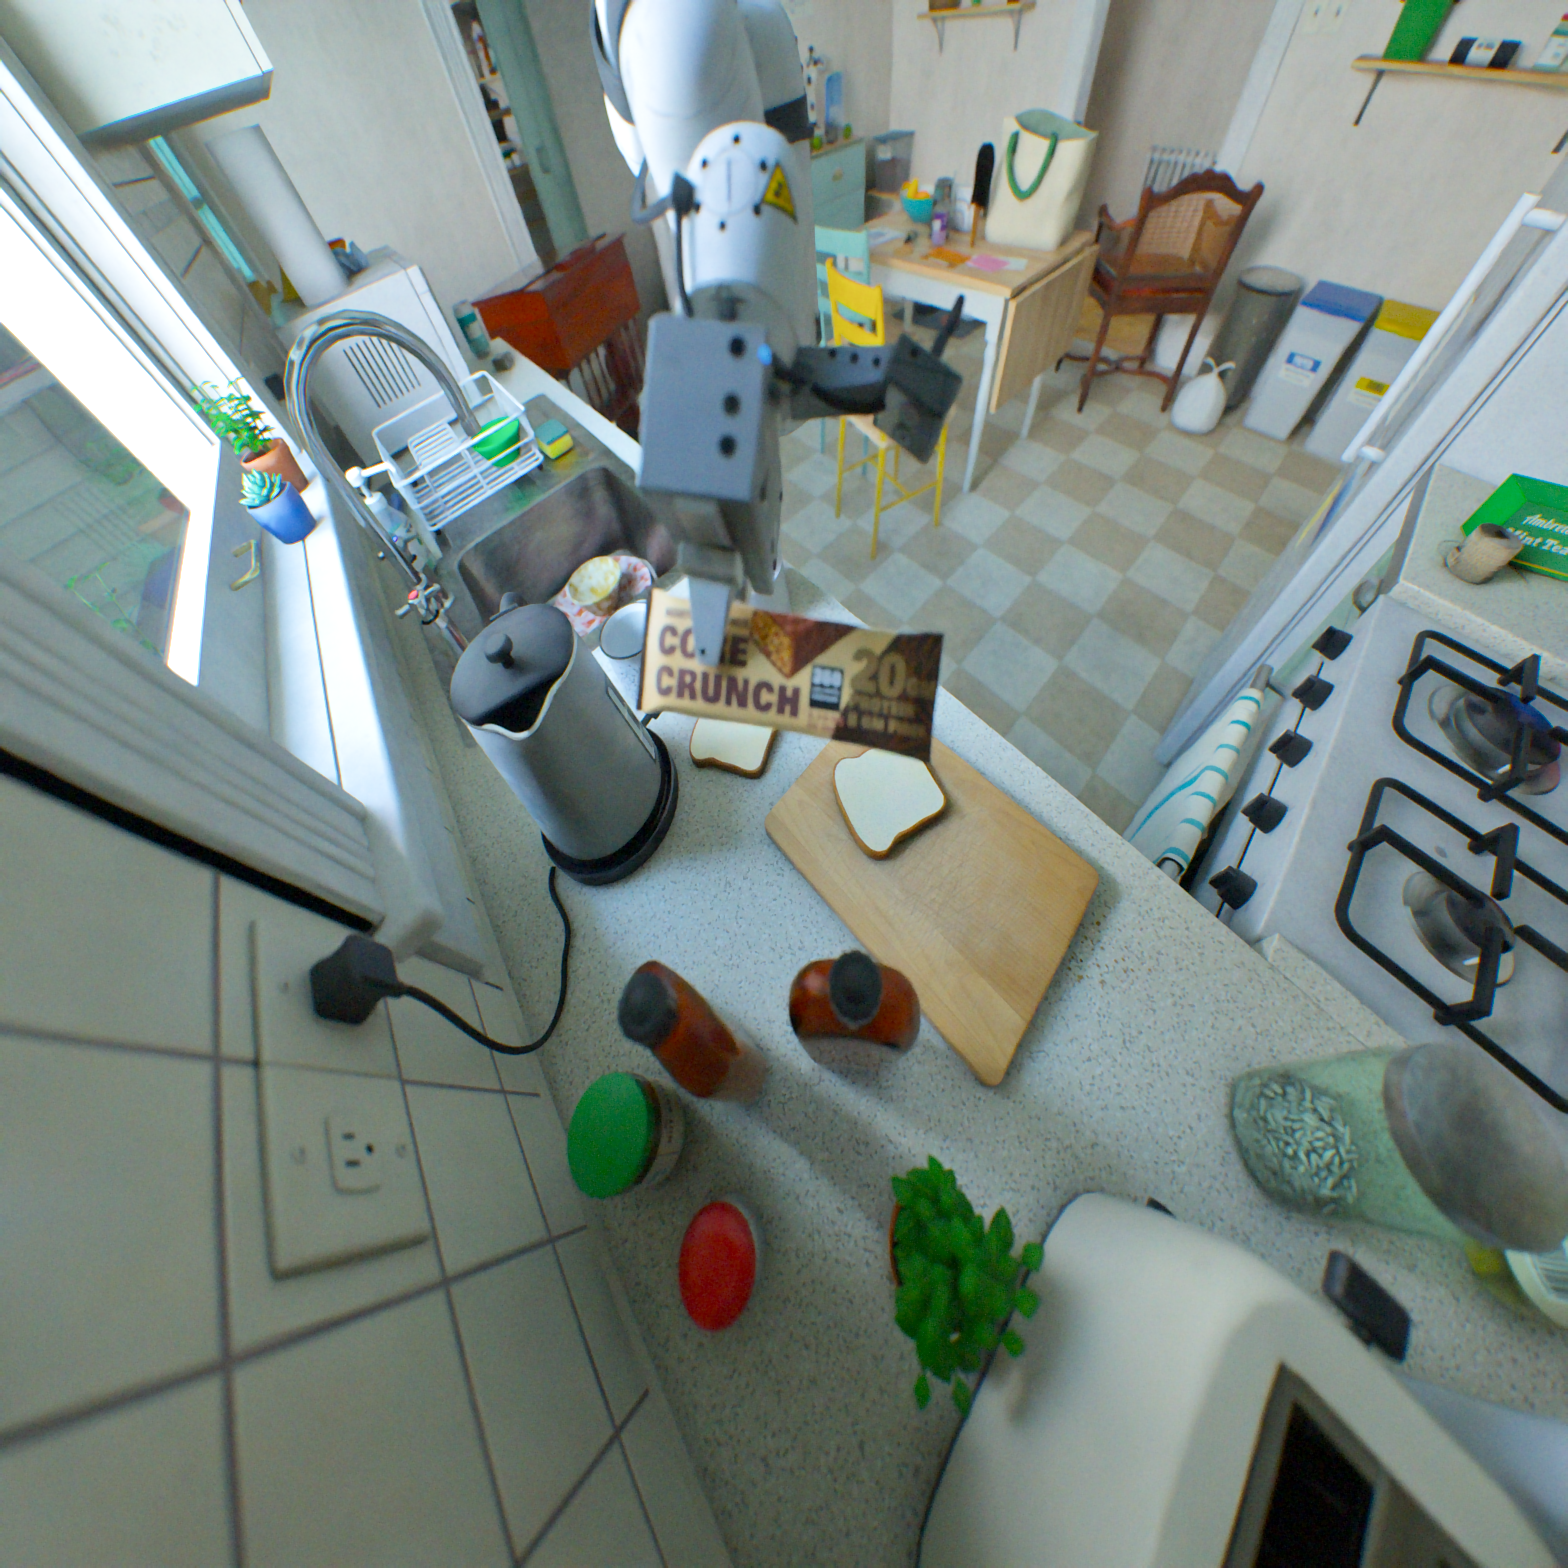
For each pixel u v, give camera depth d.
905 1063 0.405
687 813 0.550
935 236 1.936
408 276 1.014
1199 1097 0.367
